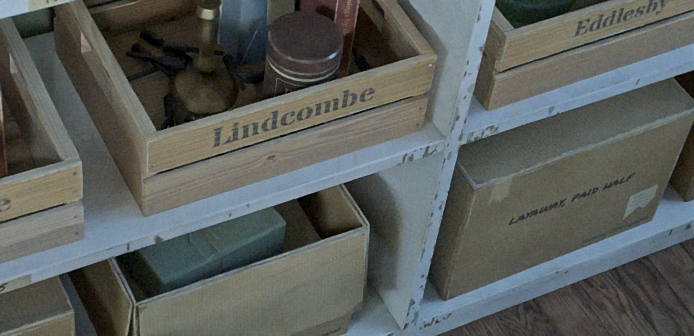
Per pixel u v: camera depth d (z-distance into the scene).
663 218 2.147
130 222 1.556
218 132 1.519
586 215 2.022
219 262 1.775
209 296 1.713
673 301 2.174
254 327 1.786
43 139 1.508
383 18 1.696
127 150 1.546
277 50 1.560
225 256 1.775
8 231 1.469
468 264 1.954
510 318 2.119
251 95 1.685
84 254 1.522
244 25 1.667
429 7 1.635
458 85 1.626
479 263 1.967
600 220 2.054
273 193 1.606
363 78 1.571
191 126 1.494
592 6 1.689
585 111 1.933
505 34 1.641
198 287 1.695
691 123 1.984
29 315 1.596
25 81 1.511
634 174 2.006
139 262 1.763
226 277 1.709
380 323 1.964
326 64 1.565
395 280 1.934
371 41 1.708
